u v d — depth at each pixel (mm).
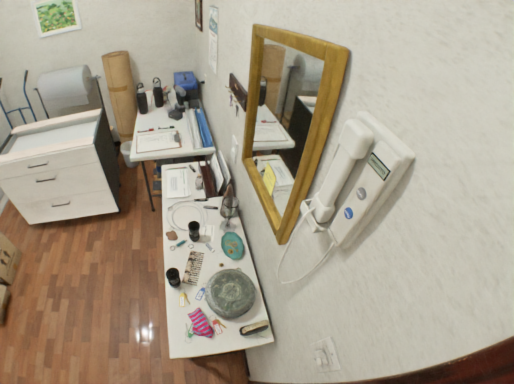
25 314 1317
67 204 1698
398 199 246
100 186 1707
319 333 430
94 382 1040
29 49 1926
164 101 2114
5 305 1320
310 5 371
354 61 297
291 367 557
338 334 360
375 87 266
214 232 1016
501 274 90
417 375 149
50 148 1458
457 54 131
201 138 1657
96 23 1915
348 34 295
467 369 86
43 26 1805
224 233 1010
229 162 1291
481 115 119
